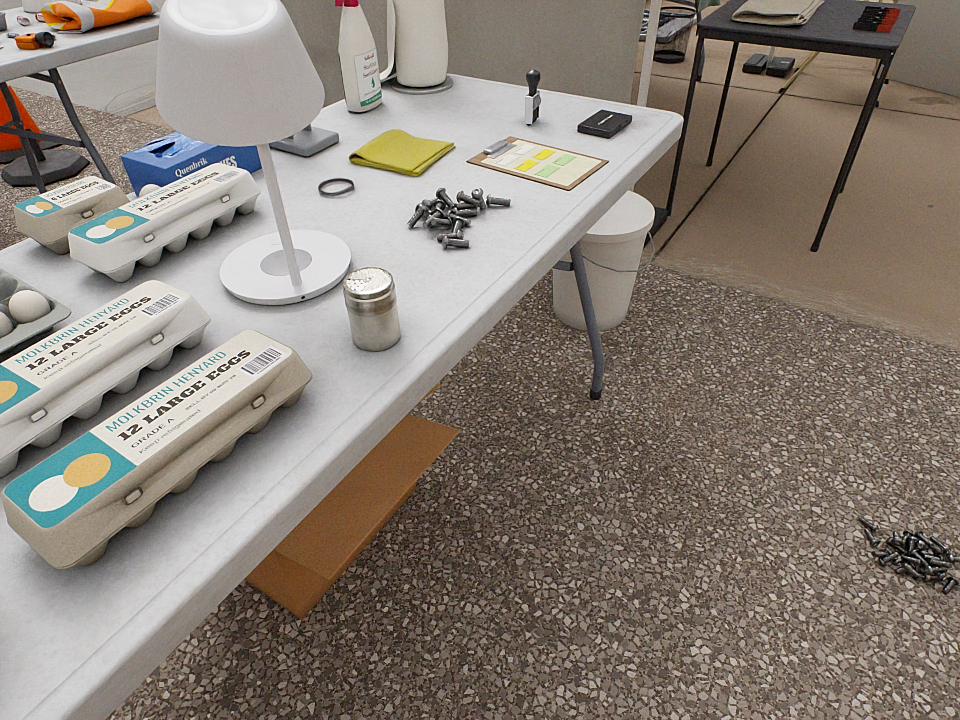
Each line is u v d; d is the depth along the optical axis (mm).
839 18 2125
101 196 993
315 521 1163
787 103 3536
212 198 993
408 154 1226
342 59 1372
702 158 2996
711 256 2328
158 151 1139
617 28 2143
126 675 511
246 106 700
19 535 553
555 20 2243
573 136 1310
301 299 869
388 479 1219
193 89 686
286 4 2857
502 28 2352
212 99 690
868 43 1892
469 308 857
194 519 603
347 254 938
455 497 1522
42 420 648
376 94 1449
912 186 2722
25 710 475
